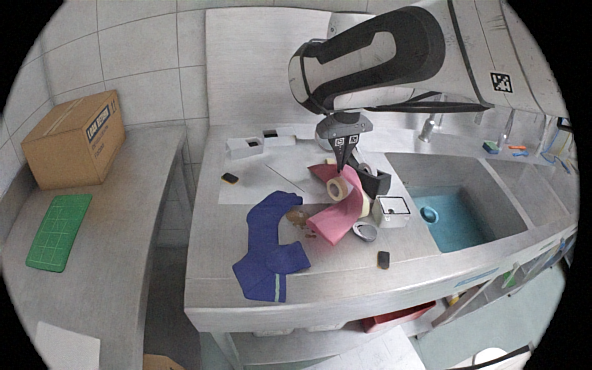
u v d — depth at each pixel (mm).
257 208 629
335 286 493
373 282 501
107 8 535
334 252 553
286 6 667
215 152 789
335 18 332
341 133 502
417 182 978
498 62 106
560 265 1488
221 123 912
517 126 1037
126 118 842
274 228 588
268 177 715
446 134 1039
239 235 570
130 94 782
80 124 524
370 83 204
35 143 492
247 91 843
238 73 794
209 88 814
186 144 967
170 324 1041
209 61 749
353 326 1109
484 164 893
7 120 430
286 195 645
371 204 668
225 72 785
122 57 680
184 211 1131
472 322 1249
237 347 1007
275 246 551
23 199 548
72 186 628
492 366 181
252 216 610
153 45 683
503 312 1260
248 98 861
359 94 305
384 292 480
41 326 310
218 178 701
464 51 121
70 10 476
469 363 211
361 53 195
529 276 1163
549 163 1087
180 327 1039
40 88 590
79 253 476
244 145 756
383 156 838
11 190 478
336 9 683
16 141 501
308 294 478
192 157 1011
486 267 534
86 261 465
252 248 541
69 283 414
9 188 467
